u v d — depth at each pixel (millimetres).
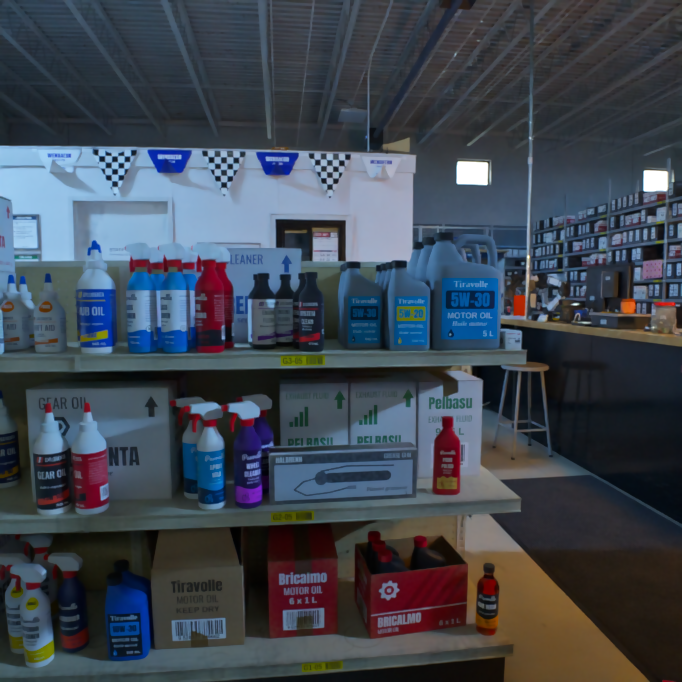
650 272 6311
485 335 1382
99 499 1307
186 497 1427
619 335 3007
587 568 2170
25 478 1557
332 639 1485
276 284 1598
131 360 1269
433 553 1597
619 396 3087
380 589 1476
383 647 1449
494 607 1480
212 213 4638
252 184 4656
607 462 3205
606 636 1730
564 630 1772
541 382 3734
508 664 1608
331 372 1753
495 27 7517
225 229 4663
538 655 1647
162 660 1386
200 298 1294
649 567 2164
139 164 4510
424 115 11344
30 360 1241
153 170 4546
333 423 1533
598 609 1876
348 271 1410
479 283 1367
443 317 1367
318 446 1435
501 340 1422
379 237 4829
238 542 1692
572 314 4162
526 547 2374
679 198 5807
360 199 4779
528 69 8906
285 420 1515
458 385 1566
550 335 3896
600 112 10568
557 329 3700
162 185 4566
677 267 5901
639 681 1514
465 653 1445
